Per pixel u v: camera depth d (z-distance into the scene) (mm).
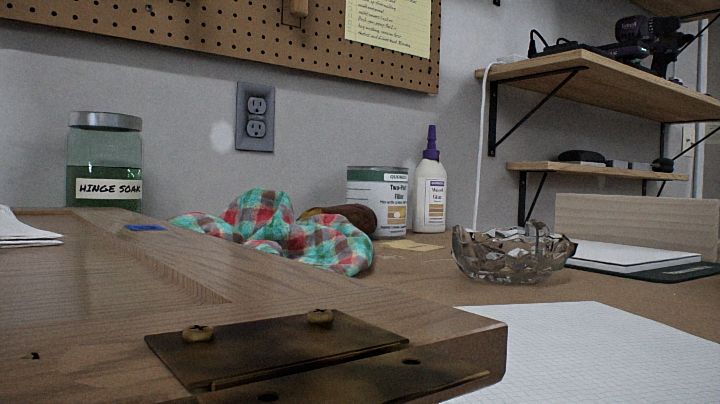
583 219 830
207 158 805
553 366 259
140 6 712
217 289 168
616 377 245
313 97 918
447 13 1112
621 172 1368
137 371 94
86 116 600
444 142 1122
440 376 94
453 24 1124
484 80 1118
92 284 190
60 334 113
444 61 1112
